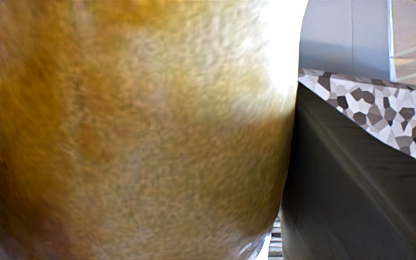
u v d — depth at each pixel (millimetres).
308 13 318
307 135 107
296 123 113
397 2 2932
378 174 89
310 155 106
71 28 83
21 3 84
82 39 84
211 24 84
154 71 87
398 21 3137
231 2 83
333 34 321
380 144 98
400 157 94
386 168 90
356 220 88
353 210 89
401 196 83
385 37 333
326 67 317
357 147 97
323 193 100
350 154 94
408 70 3822
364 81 300
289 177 117
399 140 302
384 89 302
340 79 295
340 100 294
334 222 96
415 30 3237
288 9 89
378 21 333
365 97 298
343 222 92
